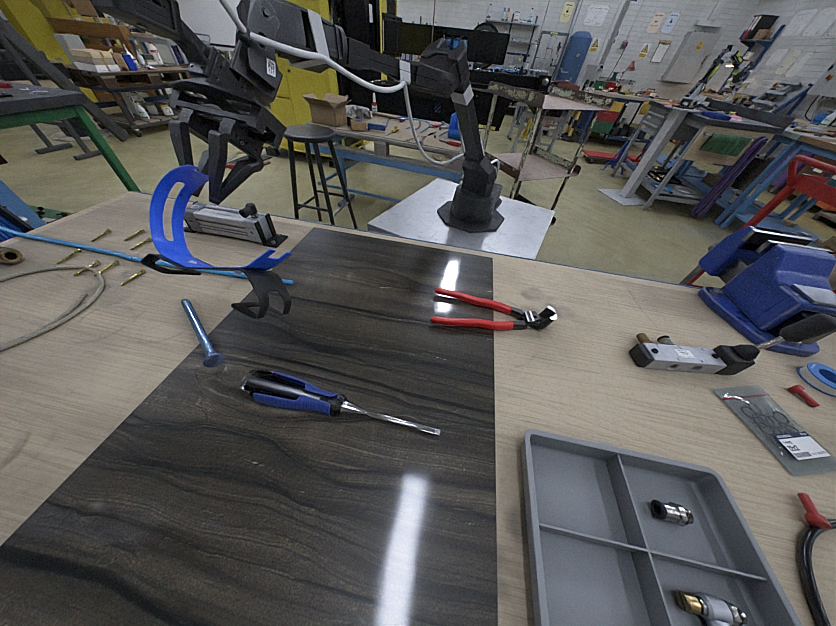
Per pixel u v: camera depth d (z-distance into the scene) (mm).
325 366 353
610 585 226
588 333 437
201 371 334
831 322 319
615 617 214
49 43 3942
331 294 450
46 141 2880
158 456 267
